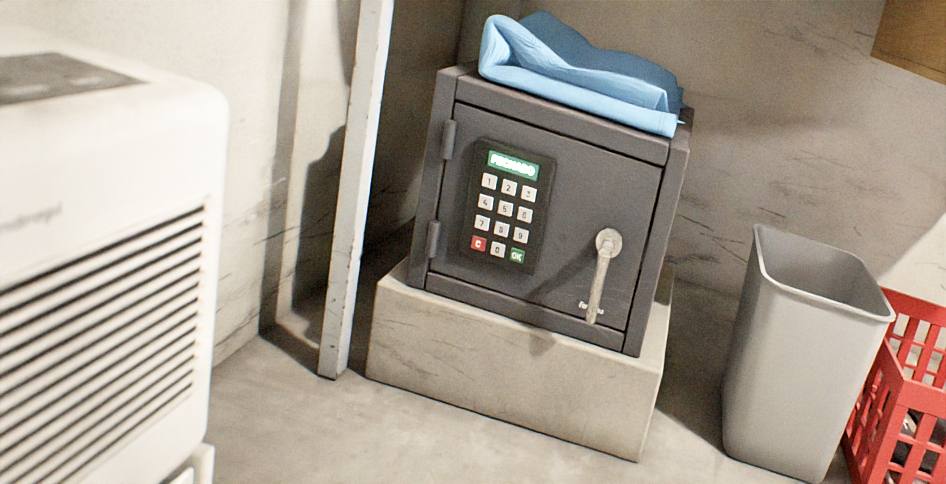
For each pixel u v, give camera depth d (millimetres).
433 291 918
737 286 1588
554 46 1043
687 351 1285
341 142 1071
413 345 925
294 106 918
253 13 790
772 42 1456
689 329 1370
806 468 1015
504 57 875
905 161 1498
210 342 487
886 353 1044
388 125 1229
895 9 1188
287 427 821
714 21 1453
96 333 375
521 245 887
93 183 353
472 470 847
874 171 1507
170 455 469
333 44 979
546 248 896
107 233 369
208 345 484
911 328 1316
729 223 1554
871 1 1425
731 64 1471
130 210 382
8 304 318
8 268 317
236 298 890
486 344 918
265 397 855
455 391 937
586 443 944
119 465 422
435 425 900
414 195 1441
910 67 1031
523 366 923
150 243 402
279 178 923
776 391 982
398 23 1171
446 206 891
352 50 1037
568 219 885
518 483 850
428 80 1367
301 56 906
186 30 693
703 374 1226
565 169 870
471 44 1493
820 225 1543
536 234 882
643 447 987
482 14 1477
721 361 1289
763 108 1489
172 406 455
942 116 1471
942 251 1541
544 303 915
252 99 825
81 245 353
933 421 970
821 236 1549
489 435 913
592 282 855
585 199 878
